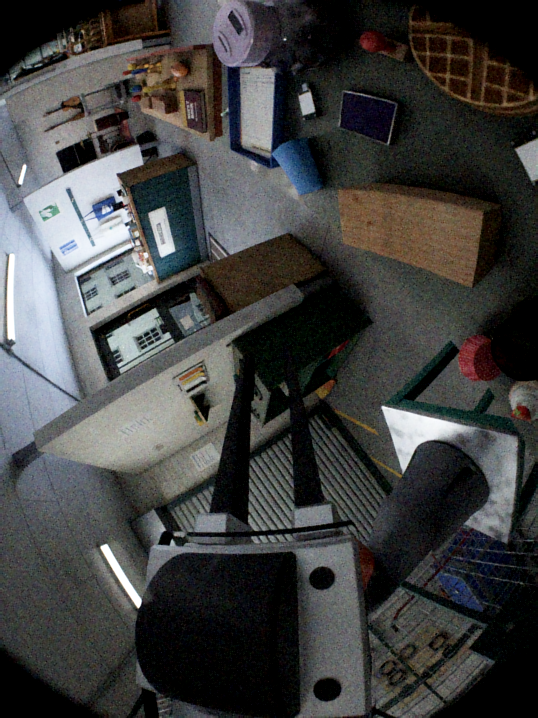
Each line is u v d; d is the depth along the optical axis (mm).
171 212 3040
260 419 2199
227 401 2547
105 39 1054
